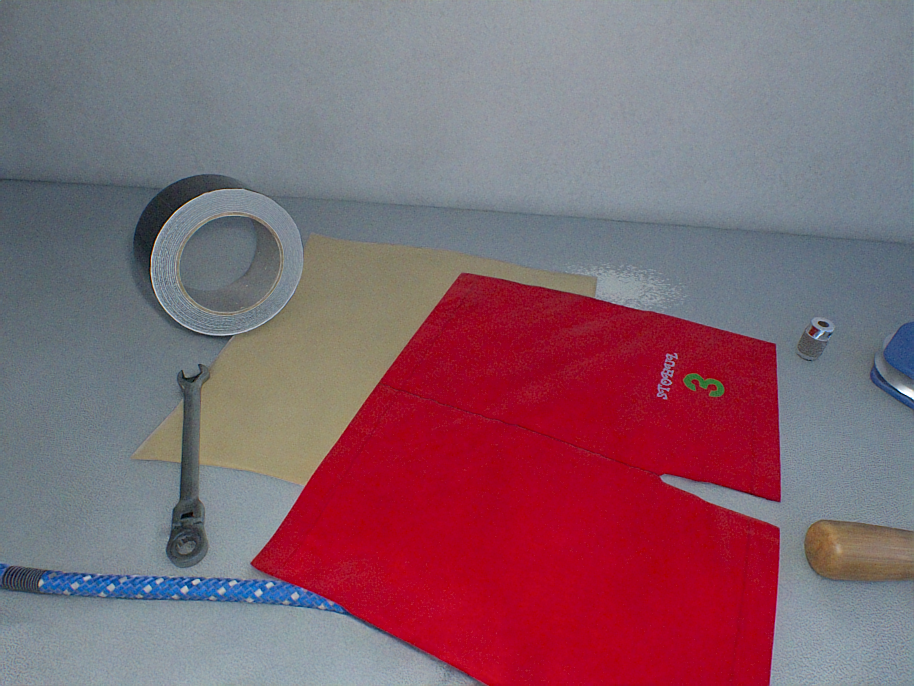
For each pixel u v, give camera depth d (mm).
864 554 314
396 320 498
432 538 347
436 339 477
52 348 467
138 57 581
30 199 647
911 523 360
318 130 611
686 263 569
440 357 462
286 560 332
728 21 501
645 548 344
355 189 651
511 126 585
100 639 303
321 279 539
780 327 500
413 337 478
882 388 444
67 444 397
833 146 559
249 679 291
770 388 443
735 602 321
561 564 334
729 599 322
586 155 595
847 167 570
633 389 440
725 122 557
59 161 670
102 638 303
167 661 296
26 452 391
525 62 544
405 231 605
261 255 495
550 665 293
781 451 401
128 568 332
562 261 568
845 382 452
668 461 391
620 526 355
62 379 442
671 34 514
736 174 589
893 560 315
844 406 433
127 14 555
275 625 311
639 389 440
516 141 594
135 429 408
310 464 386
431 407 423
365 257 565
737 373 454
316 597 311
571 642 304
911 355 434
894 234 610
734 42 512
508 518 356
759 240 603
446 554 340
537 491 371
